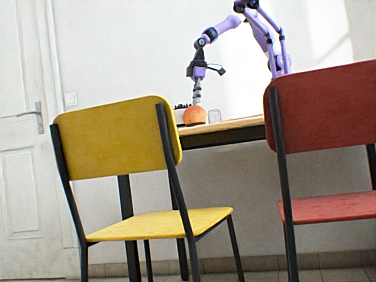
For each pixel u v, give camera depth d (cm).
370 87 80.7
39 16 227.7
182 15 203.8
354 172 178.3
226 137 126.2
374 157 165.3
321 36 183.5
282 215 98.0
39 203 229.1
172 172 86.2
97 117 93.2
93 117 93.6
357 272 169.1
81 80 220.7
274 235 188.2
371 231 175.8
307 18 185.5
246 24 193.9
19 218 232.0
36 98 229.3
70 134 96.9
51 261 224.5
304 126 84.6
